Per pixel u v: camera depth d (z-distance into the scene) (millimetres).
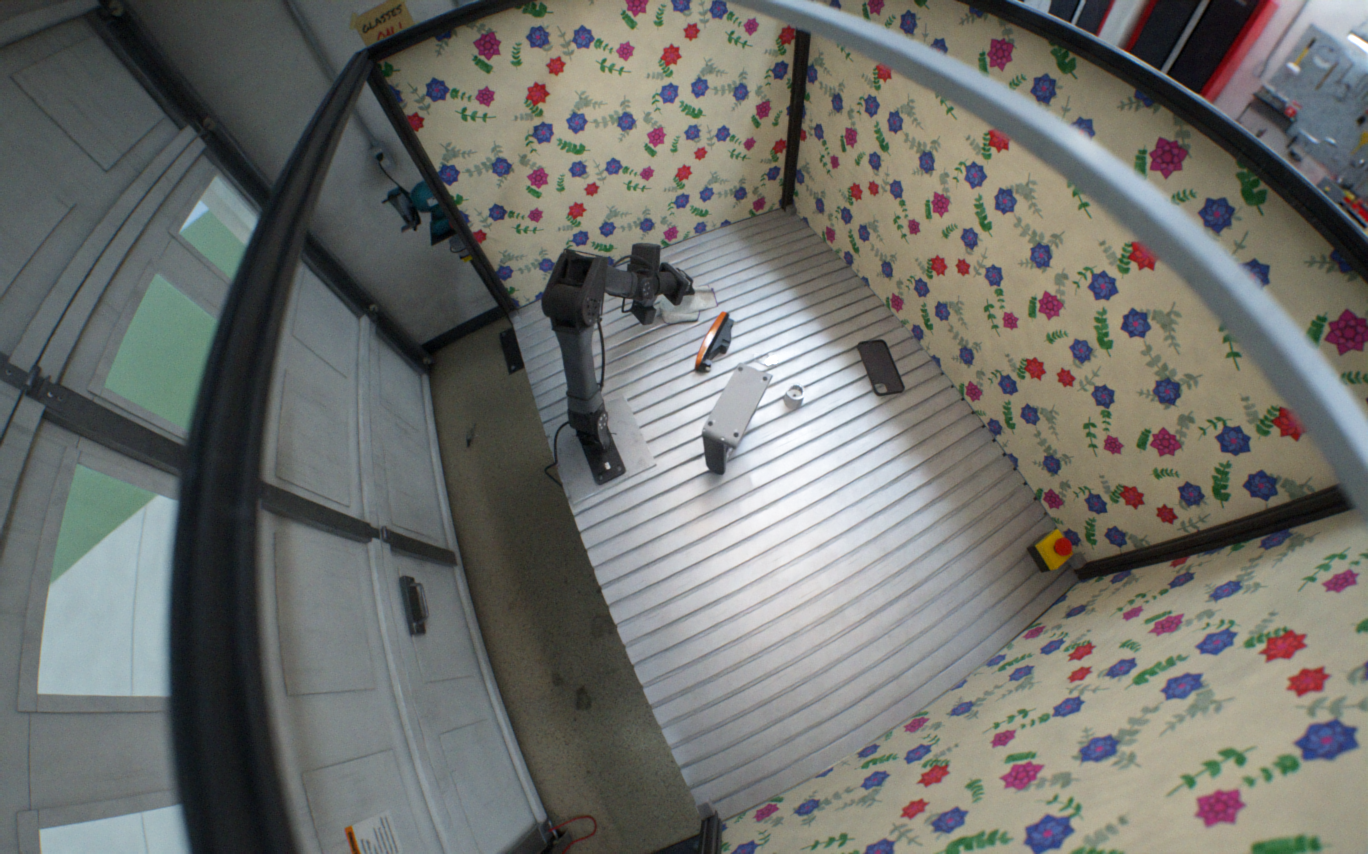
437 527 1725
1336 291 216
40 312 322
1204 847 137
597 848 1234
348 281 1608
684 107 894
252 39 744
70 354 391
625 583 841
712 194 1164
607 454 947
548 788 1340
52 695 227
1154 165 365
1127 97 349
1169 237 129
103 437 431
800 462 930
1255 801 132
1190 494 483
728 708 725
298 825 514
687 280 1003
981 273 756
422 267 1847
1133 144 377
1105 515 671
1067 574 765
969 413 961
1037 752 372
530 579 1711
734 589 823
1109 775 264
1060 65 405
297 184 243
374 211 1493
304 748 635
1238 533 399
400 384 1889
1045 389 723
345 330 1528
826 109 914
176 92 666
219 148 872
